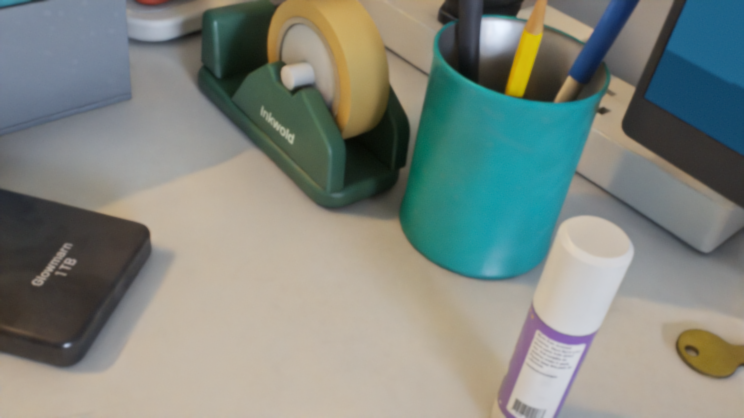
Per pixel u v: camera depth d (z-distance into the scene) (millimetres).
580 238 256
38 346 303
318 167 394
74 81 430
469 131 339
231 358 326
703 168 304
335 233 395
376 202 419
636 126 321
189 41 524
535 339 279
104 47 431
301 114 392
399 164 419
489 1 496
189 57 508
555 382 286
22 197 362
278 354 331
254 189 414
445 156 354
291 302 355
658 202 428
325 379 324
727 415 339
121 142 429
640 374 350
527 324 283
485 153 340
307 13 386
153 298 346
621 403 336
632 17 560
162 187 405
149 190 401
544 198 359
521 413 300
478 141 339
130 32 507
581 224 262
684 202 416
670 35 299
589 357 354
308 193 407
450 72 333
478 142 339
